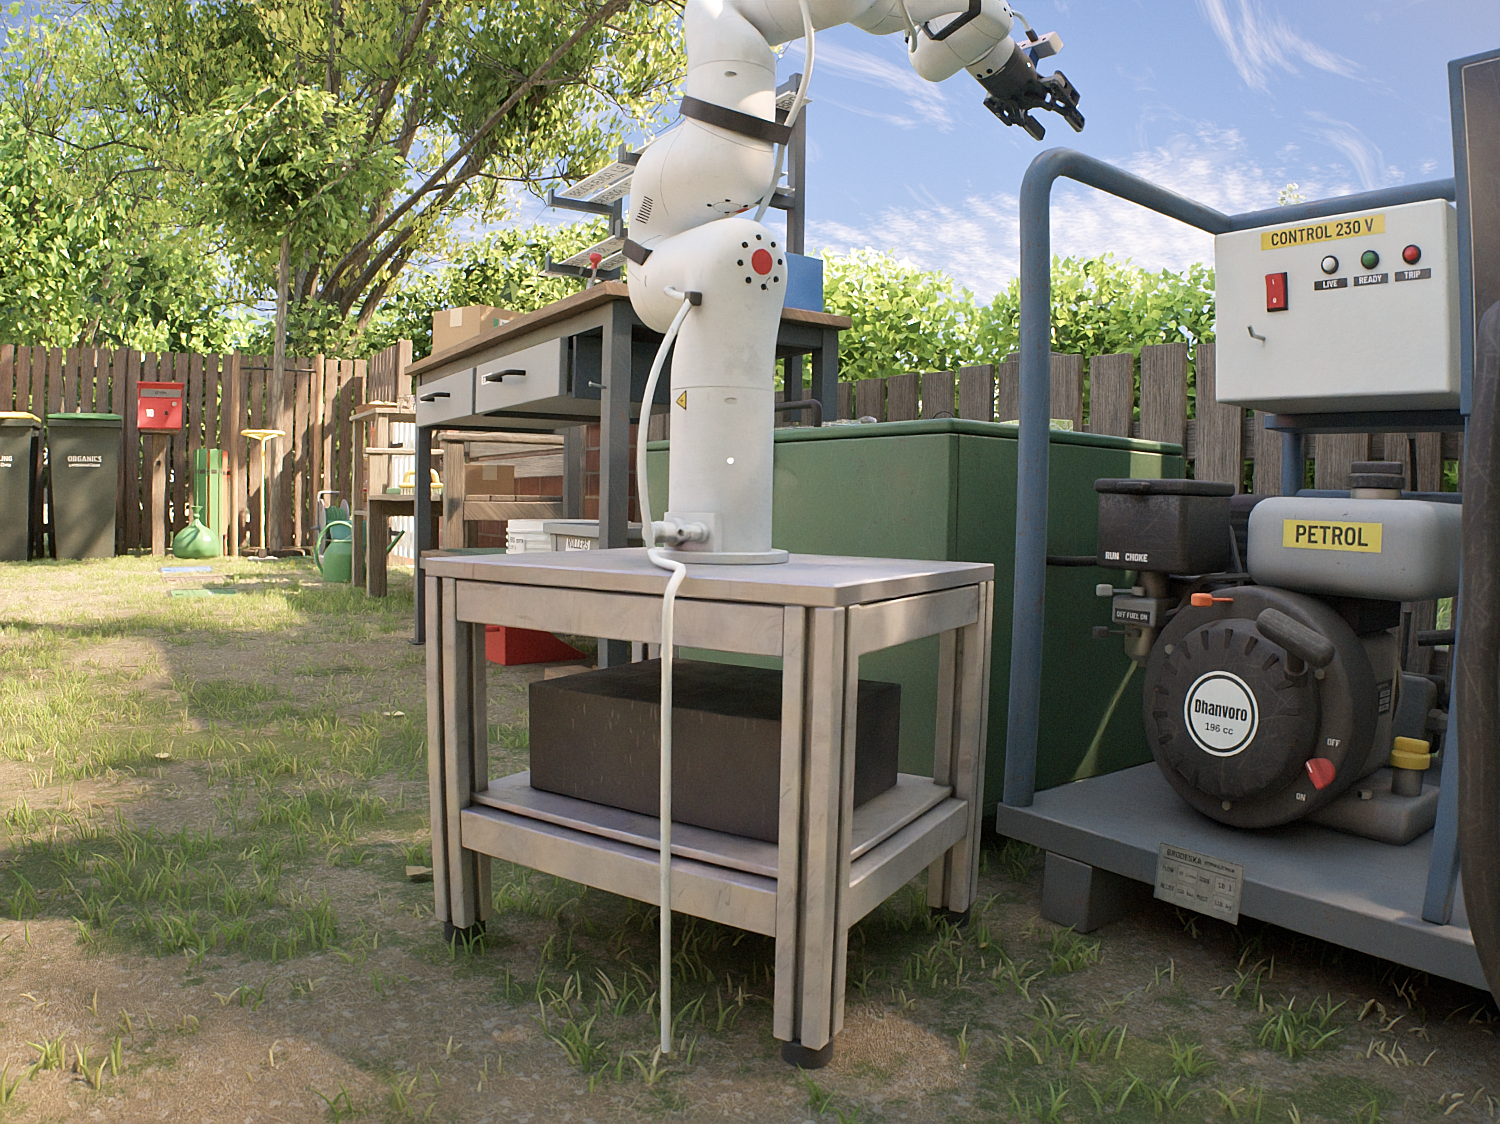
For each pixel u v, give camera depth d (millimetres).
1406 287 968
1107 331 5675
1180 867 854
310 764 1481
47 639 2593
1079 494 1211
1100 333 5794
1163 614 996
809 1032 705
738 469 883
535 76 7225
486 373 2259
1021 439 1009
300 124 6271
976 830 979
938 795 935
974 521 1109
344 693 2078
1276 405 1170
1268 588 899
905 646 1146
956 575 881
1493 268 618
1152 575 1012
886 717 933
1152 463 1297
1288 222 1131
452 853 895
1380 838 864
